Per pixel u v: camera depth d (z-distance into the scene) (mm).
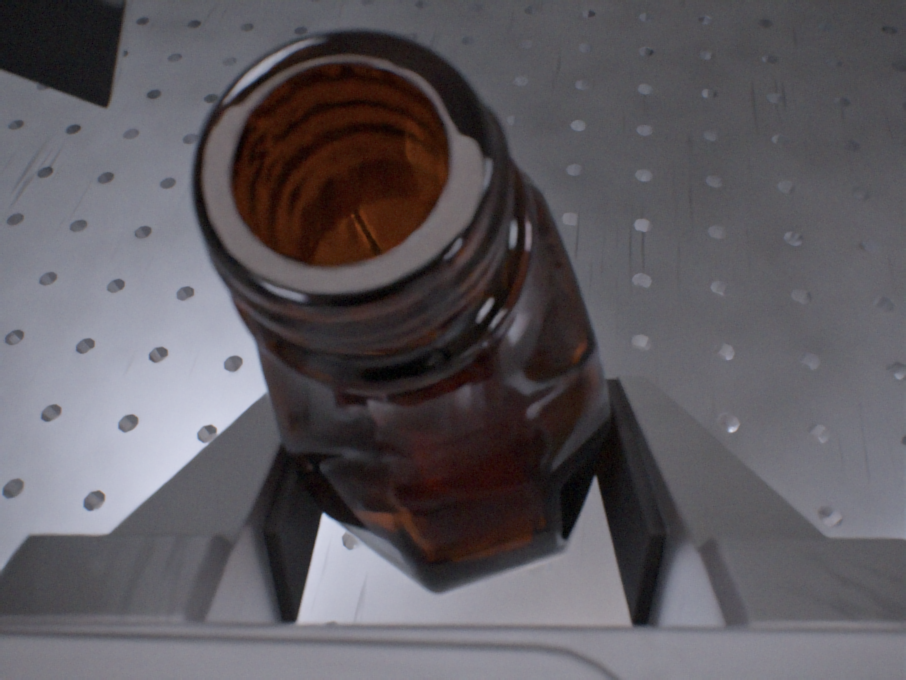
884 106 552
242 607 67
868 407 415
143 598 58
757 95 565
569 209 508
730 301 459
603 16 629
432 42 619
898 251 475
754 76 577
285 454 88
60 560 61
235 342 458
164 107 587
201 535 64
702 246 485
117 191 536
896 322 446
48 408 440
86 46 79
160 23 651
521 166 533
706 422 414
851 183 510
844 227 489
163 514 73
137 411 433
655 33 613
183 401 436
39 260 502
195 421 428
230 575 64
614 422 94
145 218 520
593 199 512
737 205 503
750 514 72
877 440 404
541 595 366
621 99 569
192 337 461
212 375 445
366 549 382
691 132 545
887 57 583
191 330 464
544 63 597
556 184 522
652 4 636
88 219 522
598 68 591
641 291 466
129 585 59
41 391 444
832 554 61
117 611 57
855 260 473
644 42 607
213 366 449
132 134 578
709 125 549
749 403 419
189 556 62
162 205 526
